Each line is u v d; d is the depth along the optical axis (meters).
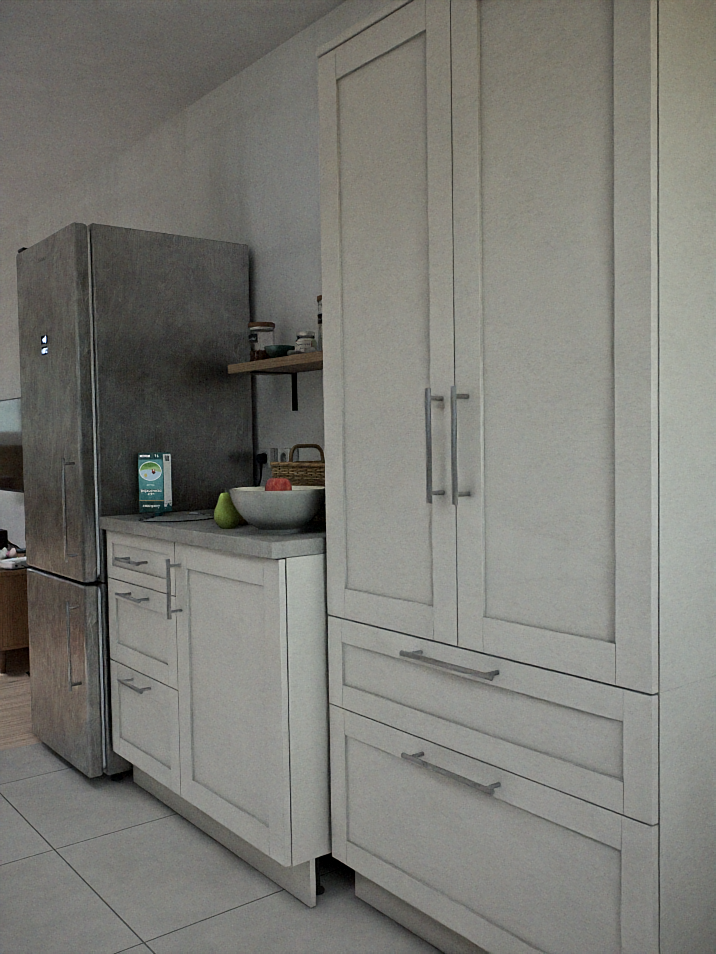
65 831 2.618
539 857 1.649
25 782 3.005
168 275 3.042
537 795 1.636
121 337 2.946
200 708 2.447
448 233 1.762
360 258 2.000
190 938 2.041
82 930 2.082
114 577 2.872
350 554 2.074
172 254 3.050
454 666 1.736
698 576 1.504
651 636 1.430
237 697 2.281
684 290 1.458
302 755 2.136
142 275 2.985
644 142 1.404
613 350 1.475
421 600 1.882
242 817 2.269
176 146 3.718
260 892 2.244
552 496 1.590
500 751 1.706
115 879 2.324
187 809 2.676
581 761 1.562
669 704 1.462
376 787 2.031
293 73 3.018
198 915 2.140
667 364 1.434
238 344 3.215
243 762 2.270
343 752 2.114
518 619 1.666
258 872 2.349
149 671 2.686
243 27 2.939
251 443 3.259
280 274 3.131
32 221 5.196
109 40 3.017
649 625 1.432
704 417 1.503
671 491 1.450
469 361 1.730
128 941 2.033
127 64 3.210
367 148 1.964
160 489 2.868
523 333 1.628
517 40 1.612
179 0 2.753
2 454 5.517
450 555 1.794
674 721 1.472
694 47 1.458
